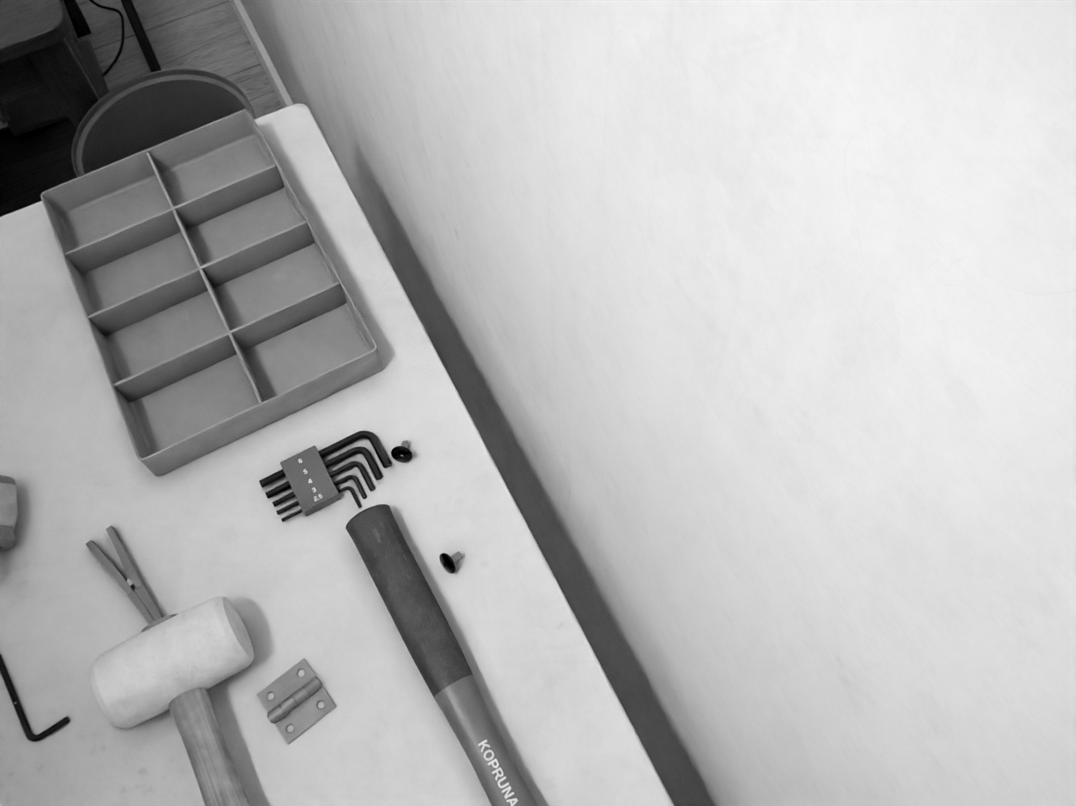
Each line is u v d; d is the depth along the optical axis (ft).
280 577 2.309
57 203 2.820
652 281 1.192
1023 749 0.829
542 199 1.492
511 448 3.004
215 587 2.305
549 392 2.079
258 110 5.544
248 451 2.472
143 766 2.119
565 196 1.376
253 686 2.190
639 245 1.180
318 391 2.487
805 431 0.965
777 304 0.904
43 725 2.171
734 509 1.270
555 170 1.368
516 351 2.233
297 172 2.907
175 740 2.142
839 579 1.044
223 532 2.370
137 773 2.113
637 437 1.567
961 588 0.811
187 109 4.567
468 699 2.077
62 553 2.364
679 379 1.253
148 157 2.821
